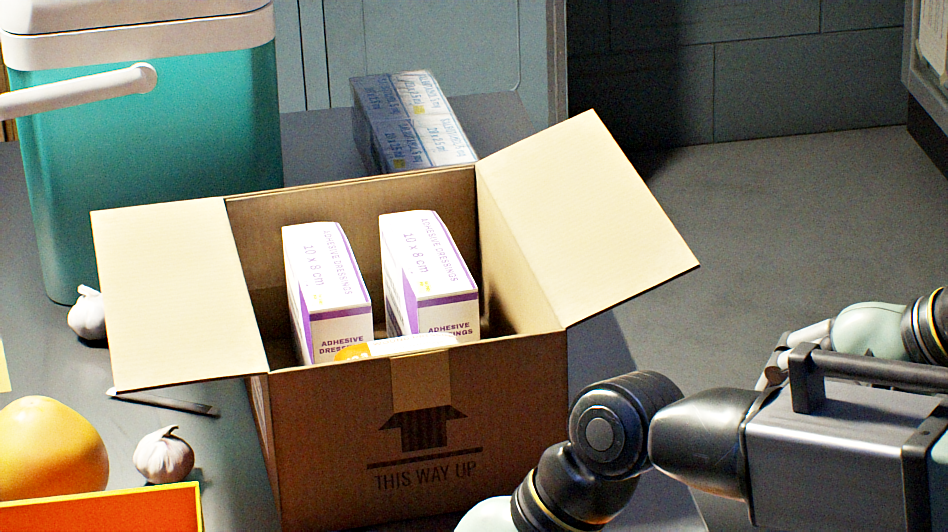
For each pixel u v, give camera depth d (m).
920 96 4.107
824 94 4.346
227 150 1.977
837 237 3.972
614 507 1.308
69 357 1.948
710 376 3.548
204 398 1.874
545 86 3.749
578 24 4.192
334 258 1.826
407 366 1.626
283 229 1.878
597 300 1.658
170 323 1.674
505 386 1.655
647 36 4.226
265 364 1.614
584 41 4.211
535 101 3.760
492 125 2.367
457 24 3.669
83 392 1.891
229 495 1.736
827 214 4.058
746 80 4.305
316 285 1.784
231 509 1.718
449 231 1.939
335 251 1.837
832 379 3.521
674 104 4.306
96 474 1.666
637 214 1.739
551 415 1.677
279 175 2.017
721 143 4.362
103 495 1.521
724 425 1.227
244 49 1.931
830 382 1.233
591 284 1.680
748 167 4.256
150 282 1.736
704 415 1.238
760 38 4.265
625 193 1.773
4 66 3.375
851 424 1.182
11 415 1.656
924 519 1.140
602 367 1.893
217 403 1.866
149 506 1.530
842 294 3.777
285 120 2.404
